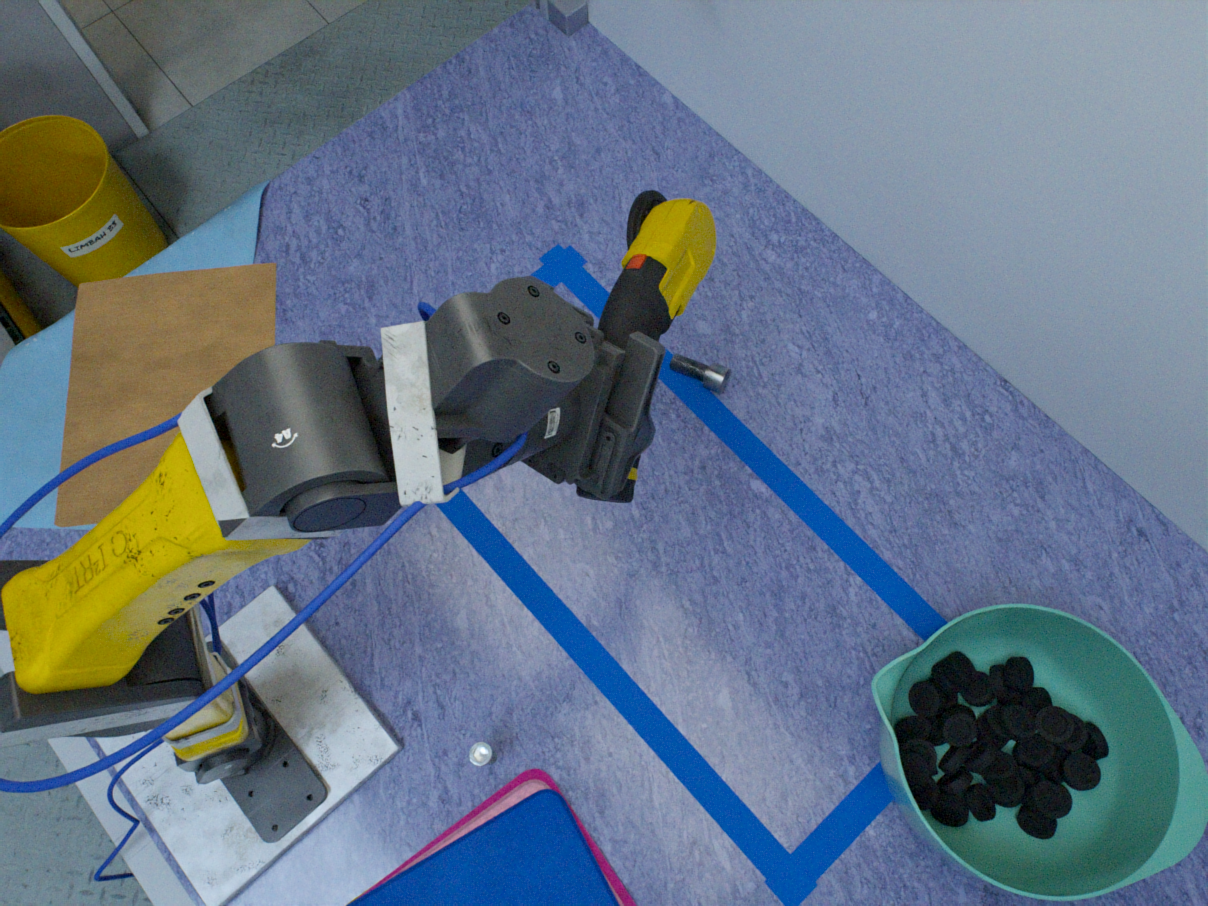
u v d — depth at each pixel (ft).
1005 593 3.176
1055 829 2.785
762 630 3.148
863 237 3.563
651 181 3.797
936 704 2.886
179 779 2.967
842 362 3.493
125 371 3.531
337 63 7.636
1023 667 2.950
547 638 3.153
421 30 7.742
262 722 2.926
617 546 3.261
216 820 2.921
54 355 3.560
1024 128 2.633
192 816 2.927
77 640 1.536
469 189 3.801
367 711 3.029
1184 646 3.102
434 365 1.333
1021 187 2.785
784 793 2.965
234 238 3.714
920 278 3.454
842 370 3.482
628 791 2.976
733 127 3.760
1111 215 2.597
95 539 1.510
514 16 4.118
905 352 3.503
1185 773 2.553
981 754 2.820
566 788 2.983
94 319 3.605
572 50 4.045
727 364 3.500
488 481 3.355
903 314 3.559
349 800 2.984
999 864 2.791
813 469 3.346
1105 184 2.545
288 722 3.022
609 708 3.068
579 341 1.410
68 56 6.540
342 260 3.694
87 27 7.823
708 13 3.404
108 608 1.488
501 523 3.298
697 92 3.797
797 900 2.855
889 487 3.317
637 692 3.083
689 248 2.219
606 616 3.175
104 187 6.050
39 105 6.663
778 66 3.292
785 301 3.589
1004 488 3.307
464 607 3.195
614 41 4.038
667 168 3.818
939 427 3.394
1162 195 2.429
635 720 3.052
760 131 3.633
